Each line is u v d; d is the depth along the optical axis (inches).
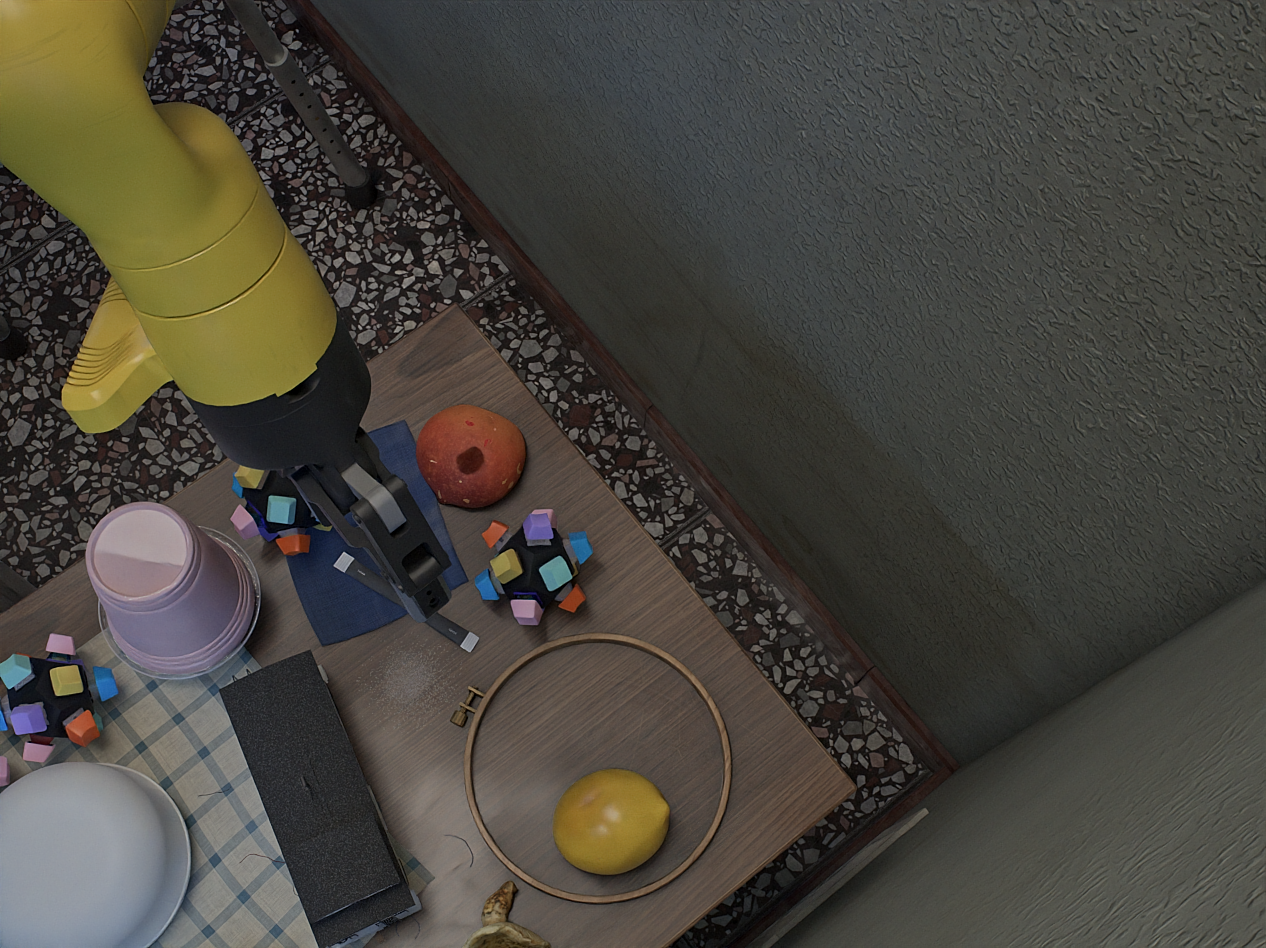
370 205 79.46
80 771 37.52
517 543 40.12
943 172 38.71
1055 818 25.73
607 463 75.02
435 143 76.96
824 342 51.54
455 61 66.18
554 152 62.67
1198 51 28.66
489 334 77.19
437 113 73.38
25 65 19.83
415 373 44.23
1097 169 33.39
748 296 54.68
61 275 78.05
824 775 40.62
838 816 69.64
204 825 40.05
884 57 37.73
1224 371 34.03
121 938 36.75
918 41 36.09
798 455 60.53
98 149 21.17
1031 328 39.78
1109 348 37.31
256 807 40.21
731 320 57.56
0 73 19.88
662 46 47.94
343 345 26.29
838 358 51.39
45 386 76.10
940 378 45.94
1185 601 41.84
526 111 62.45
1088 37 30.99
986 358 42.79
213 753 40.65
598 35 51.59
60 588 42.08
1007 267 38.93
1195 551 39.79
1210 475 37.03
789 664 71.88
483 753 40.73
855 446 54.94
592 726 40.98
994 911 21.35
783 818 40.25
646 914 39.44
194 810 40.17
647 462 75.06
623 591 42.19
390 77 76.41
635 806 37.58
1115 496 41.51
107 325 26.43
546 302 76.15
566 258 70.34
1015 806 32.82
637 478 74.79
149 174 21.84
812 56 40.61
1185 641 38.78
